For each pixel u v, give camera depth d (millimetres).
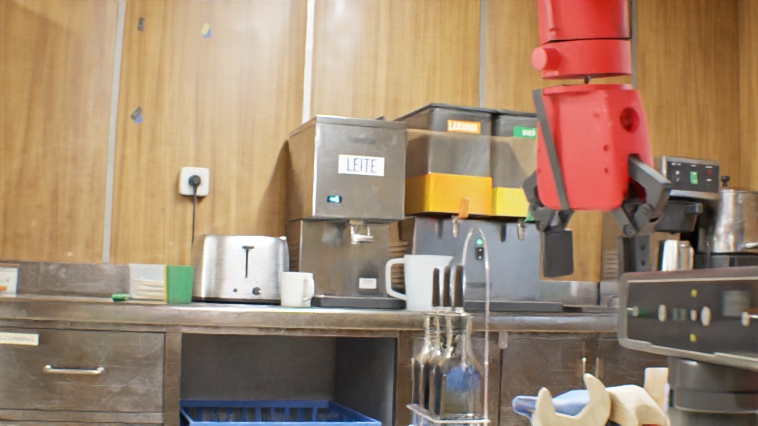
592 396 808
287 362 3136
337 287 2955
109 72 3015
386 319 2609
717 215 3368
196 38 3107
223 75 3129
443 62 3368
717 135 3712
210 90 3113
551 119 849
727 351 441
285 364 3133
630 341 585
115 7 3030
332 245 2957
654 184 781
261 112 3162
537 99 845
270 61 3180
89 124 2988
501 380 2730
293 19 3211
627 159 804
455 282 1133
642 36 3629
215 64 3122
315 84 3223
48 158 2943
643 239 805
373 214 2865
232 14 3148
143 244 3022
